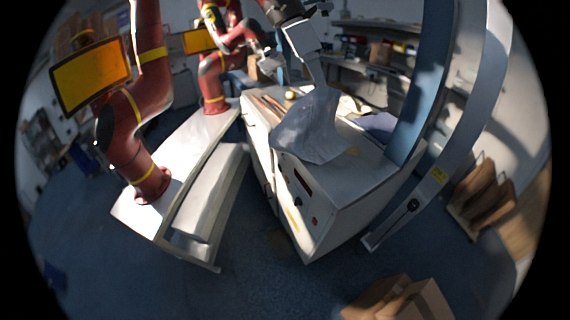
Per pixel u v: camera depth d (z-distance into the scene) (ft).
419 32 2.692
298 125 1.187
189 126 2.699
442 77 0.602
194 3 6.137
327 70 8.384
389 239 2.934
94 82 0.593
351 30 5.919
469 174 2.922
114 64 0.728
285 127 1.263
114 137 0.821
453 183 3.841
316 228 1.436
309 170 1.204
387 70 4.216
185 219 2.431
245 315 1.929
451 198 3.172
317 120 1.205
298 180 1.497
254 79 3.590
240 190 4.246
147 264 2.351
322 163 1.246
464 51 1.970
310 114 1.159
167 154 2.066
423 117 0.839
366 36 5.382
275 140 1.310
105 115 0.683
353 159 1.287
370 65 4.481
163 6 5.147
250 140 3.219
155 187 1.466
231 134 6.421
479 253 1.635
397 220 1.892
